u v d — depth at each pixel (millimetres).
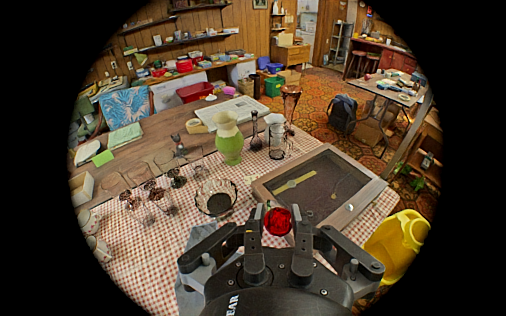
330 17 3809
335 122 2185
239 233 138
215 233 130
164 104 2391
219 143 655
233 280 86
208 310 55
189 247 486
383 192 605
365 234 495
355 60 3376
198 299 384
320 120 2376
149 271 440
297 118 2442
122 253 475
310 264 86
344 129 2100
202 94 2267
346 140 2014
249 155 799
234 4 2573
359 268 92
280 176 610
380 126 1611
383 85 1360
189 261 99
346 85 3397
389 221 843
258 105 1132
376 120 1701
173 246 499
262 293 53
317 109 2623
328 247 128
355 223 526
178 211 593
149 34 2179
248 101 1186
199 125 951
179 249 492
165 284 416
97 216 573
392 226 933
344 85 3396
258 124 1000
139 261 460
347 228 516
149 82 2127
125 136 959
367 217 537
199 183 686
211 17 2519
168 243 506
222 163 767
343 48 4502
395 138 2008
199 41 2650
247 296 53
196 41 2624
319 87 3320
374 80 1551
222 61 2641
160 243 506
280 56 3331
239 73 2798
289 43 3219
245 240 113
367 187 534
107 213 585
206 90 2237
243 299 53
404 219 806
